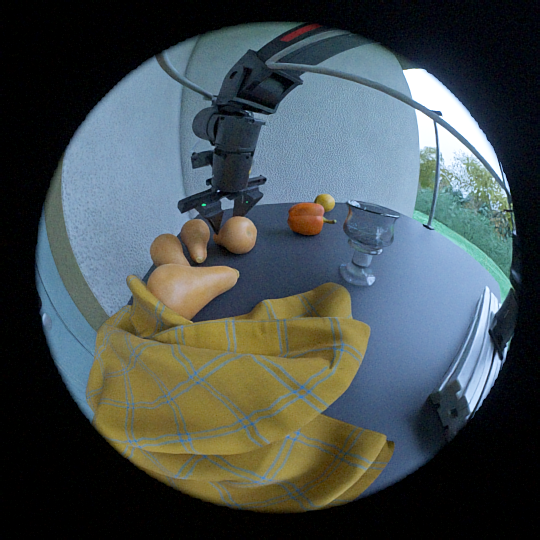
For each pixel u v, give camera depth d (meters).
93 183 0.085
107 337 0.072
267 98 0.099
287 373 0.074
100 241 0.138
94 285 0.117
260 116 0.475
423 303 0.149
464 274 0.185
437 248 0.306
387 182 0.793
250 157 0.163
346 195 0.803
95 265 0.124
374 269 0.225
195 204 0.175
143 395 0.057
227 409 0.067
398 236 0.360
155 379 0.071
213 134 0.127
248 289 0.197
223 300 0.180
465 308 0.111
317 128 0.552
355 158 0.675
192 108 0.353
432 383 0.060
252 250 0.288
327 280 0.208
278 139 0.564
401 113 0.443
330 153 0.644
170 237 0.218
